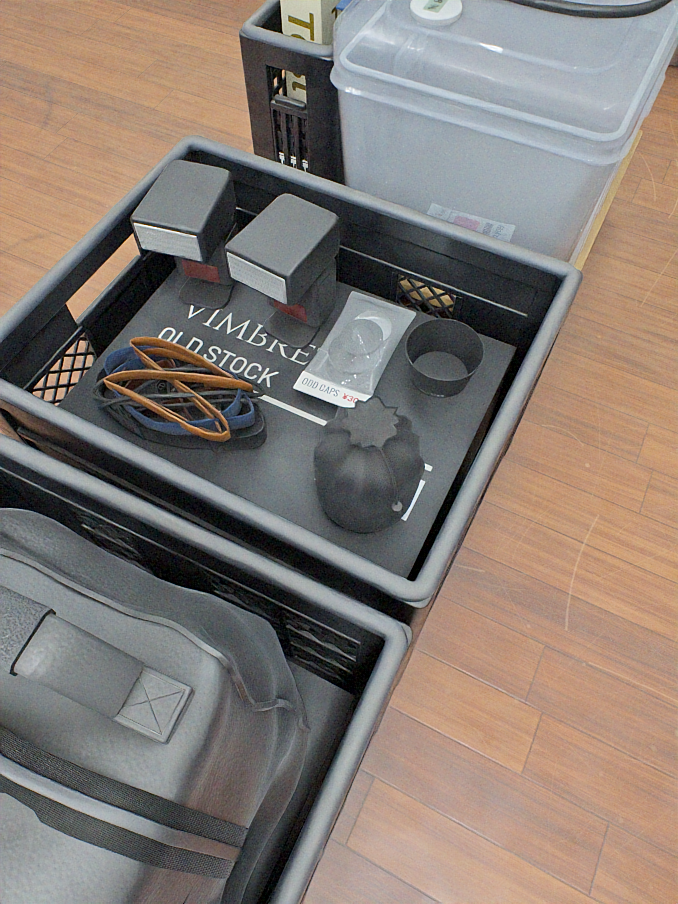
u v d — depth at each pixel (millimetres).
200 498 499
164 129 1190
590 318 961
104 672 283
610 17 591
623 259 1018
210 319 708
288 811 531
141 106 1224
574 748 680
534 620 746
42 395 666
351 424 503
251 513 486
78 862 263
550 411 883
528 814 651
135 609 334
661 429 867
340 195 661
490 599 758
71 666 275
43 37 1342
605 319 960
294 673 584
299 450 627
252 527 492
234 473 616
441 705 702
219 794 318
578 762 674
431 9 593
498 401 802
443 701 704
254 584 488
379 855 636
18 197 1105
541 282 624
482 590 763
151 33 1344
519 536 796
